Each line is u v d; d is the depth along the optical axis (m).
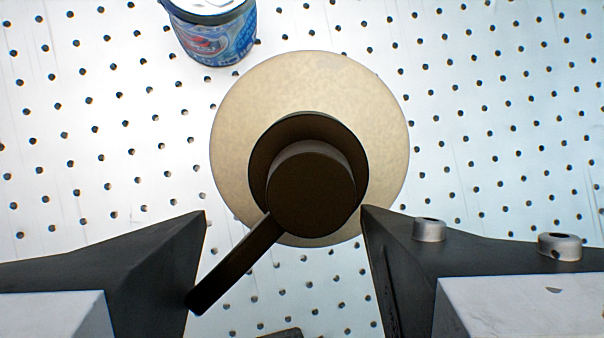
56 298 0.054
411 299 0.067
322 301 0.368
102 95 0.347
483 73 0.392
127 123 0.360
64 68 0.343
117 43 0.349
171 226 0.096
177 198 0.353
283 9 0.368
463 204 0.387
